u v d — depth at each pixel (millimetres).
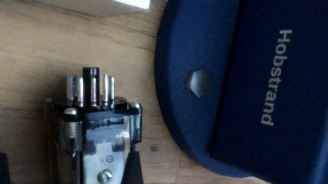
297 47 162
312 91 152
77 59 168
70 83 144
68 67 166
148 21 190
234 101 189
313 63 154
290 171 154
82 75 151
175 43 184
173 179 215
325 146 145
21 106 155
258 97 176
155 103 199
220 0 191
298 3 166
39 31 156
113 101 151
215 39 192
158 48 192
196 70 186
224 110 194
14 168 156
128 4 132
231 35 200
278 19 174
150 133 200
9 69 150
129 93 188
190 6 185
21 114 155
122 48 182
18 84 153
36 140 161
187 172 221
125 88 186
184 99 189
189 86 183
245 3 196
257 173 169
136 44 187
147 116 197
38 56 157
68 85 150
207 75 189
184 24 184
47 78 160
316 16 157
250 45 187
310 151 148
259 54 181
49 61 160
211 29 190
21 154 157
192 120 194
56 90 164
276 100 167
